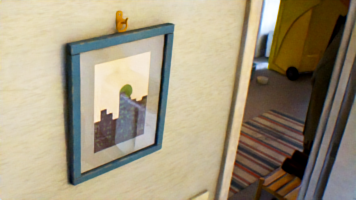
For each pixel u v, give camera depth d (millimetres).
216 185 940
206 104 794
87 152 637
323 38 4149
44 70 549
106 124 636
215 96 802
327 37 4147
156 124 707
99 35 581
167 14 643
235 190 2523
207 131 831
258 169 2732
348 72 1286
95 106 607
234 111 841
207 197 917
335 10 4013
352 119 1279
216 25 724
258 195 2039
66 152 626
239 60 799
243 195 2471
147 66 637
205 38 719
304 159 2092
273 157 2866
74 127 587
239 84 813
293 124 3346
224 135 877
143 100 663
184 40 688
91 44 545
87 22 561
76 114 579
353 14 1240
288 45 4423
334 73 1342
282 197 1893
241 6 748
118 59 596
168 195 835
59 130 602
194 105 771
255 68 4891
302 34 4159
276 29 4596
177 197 858
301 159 2110
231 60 790
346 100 1319
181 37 681
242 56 790
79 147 609
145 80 647
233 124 854
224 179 919
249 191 2505
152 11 622
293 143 3036
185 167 833
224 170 908
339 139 1370
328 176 1438
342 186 1357
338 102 1339
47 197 638
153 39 621
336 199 1388
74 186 663
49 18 525
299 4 4148
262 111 3662
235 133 872
